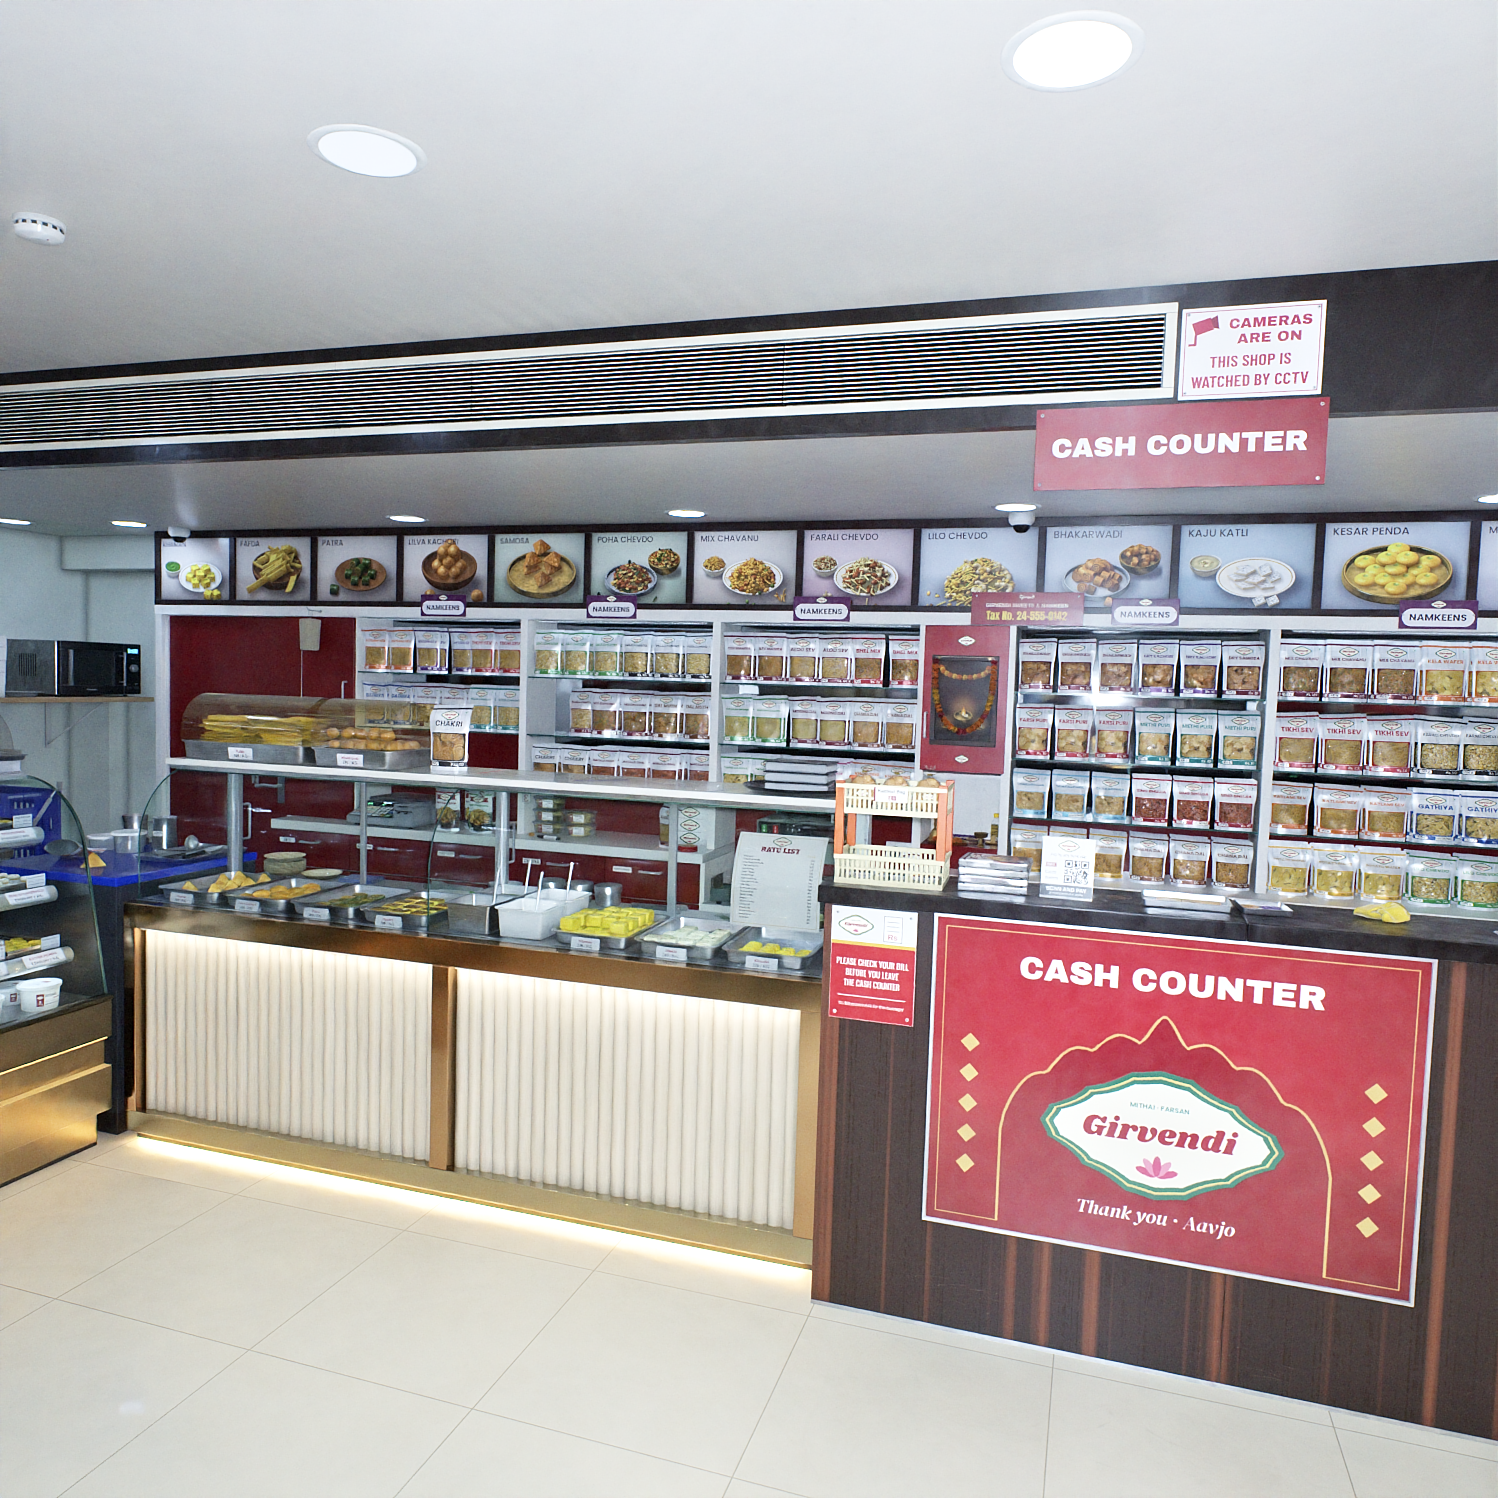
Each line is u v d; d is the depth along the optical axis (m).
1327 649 4.117
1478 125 1.919
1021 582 4.405
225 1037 3.571
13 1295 2.752
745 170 2.173
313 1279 2.866
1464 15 1.614
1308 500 3.823
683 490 4.011
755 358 3.033
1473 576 3.912
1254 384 2.654
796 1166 2.946
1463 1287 2.366
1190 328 2.692
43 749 6.066
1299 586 4.098
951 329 3.095
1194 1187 2.520
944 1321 2.720
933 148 2.061
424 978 3.323
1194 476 2.705
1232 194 2.211
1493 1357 2.355
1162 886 4.271
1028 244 2.490
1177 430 2.712
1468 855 4.064
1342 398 2.603
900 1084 2.725
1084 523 4.305
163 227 2.546
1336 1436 2.378
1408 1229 2.389
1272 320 2.636
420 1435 2.292
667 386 3.130
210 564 5.635
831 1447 2.295
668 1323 2.719
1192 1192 2.522
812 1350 2.627
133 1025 3.634
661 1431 2.327
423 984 3.323
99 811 6.167
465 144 2.102
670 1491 2.156
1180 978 2.508
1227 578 4.172
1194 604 4.212
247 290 2.954
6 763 3.600
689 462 3.494
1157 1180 2.544
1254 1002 2.462
